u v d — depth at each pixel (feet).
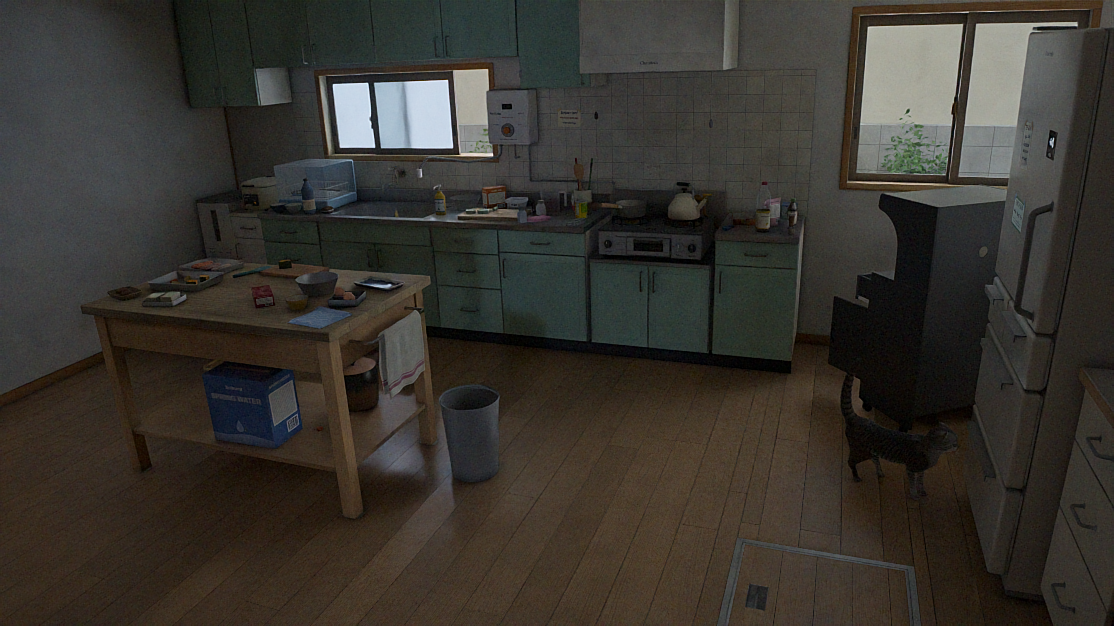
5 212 13.894
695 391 13.706
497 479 11.103
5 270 13.987
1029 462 7.718
